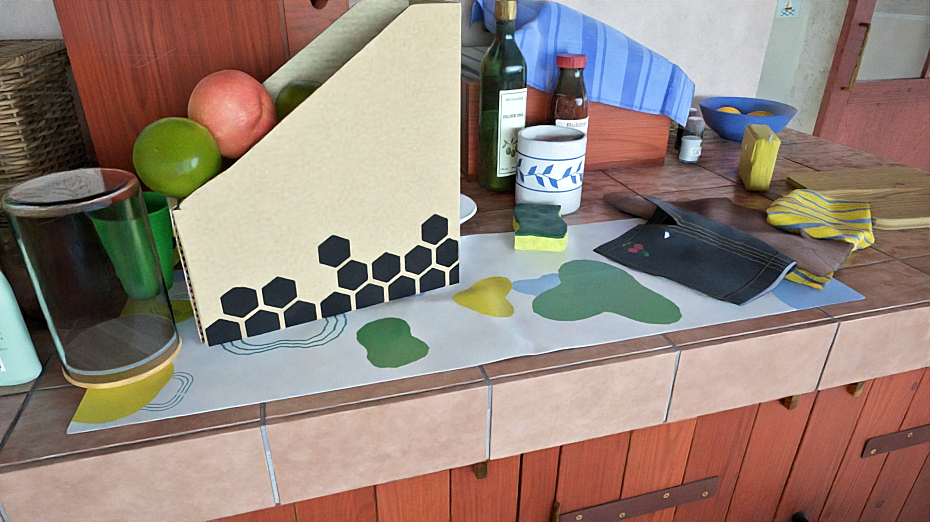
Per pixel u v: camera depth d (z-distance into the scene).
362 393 0.525
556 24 1.009
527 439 0.582
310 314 0.624
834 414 0.789
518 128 0.949
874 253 0.790
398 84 0.564
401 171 0.606
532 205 0.865
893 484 0.916
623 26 1.323
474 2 1.158
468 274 0.723
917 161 2.680
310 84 0.604
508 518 0.696
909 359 0.703
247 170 0.526
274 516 0.594
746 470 0.789
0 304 0.499
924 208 0.889
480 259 0.764
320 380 0.540
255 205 0.544
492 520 0.690
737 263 0.731
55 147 0.786
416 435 0.539
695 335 0.611
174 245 0.742
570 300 0.671
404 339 0.600
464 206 0.897
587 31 1.020
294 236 0.578
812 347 0.642
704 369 0.609
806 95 2.530
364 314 0.642
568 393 0.570
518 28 1.031
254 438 0.491
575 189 0.890
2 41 0.838
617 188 1.016
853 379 0.689
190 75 0.739
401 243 0.643
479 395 0.539
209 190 0.521
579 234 0.838
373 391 0.528
